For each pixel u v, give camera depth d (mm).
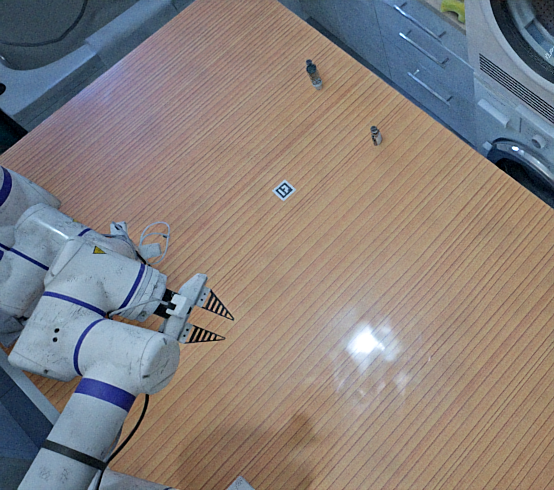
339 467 1679
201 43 2162
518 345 1786
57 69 2440
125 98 2089
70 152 2021
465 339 1794
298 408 1734
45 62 2923
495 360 1772
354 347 1790
